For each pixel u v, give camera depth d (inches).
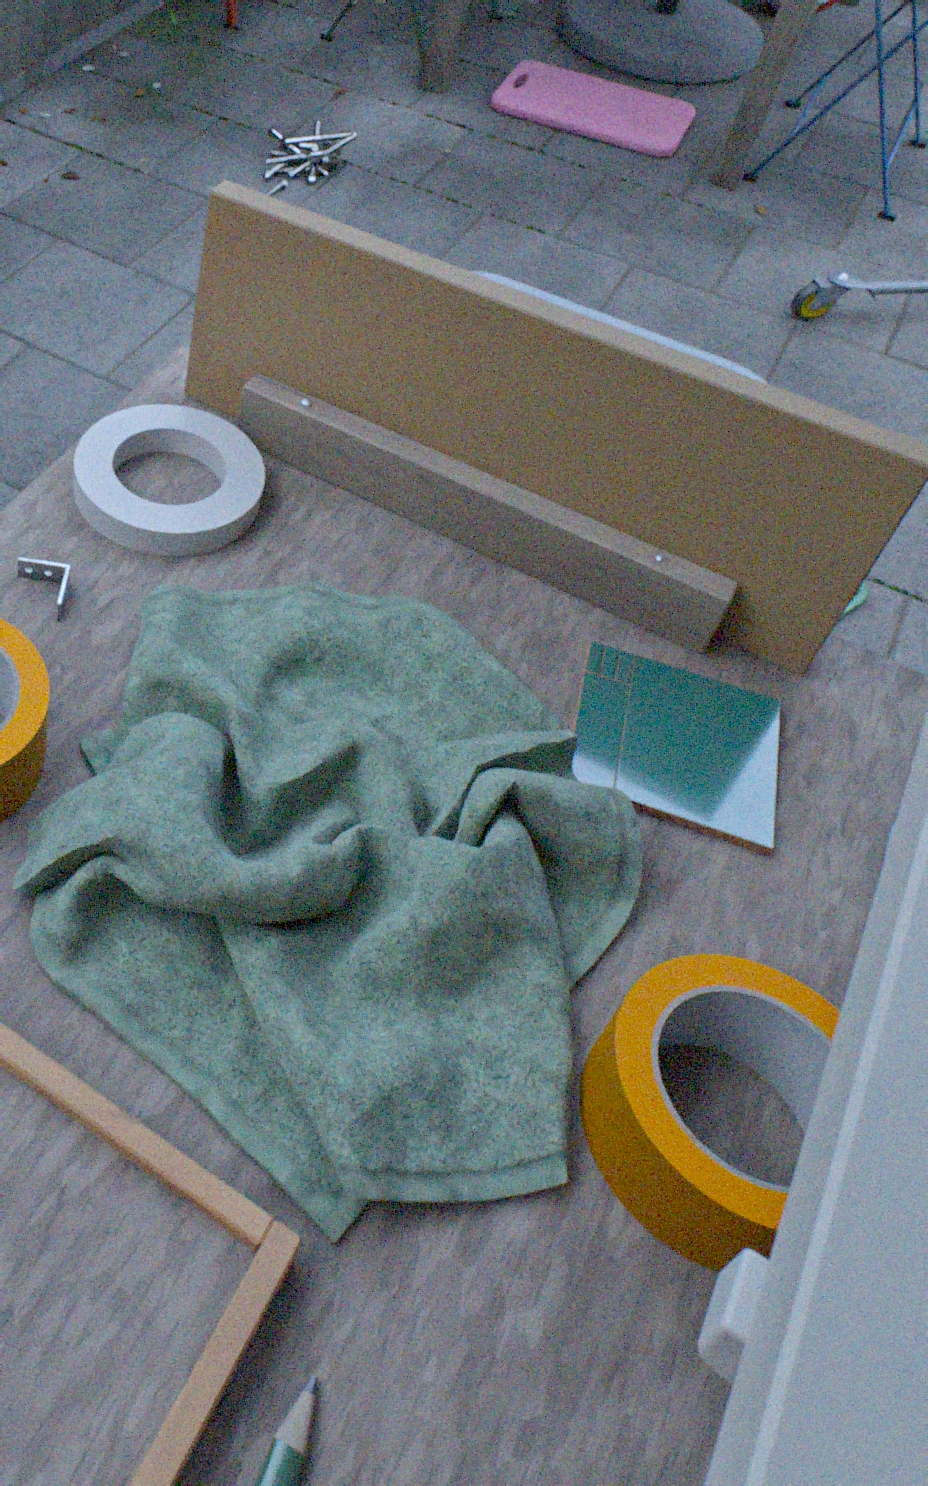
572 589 31.43
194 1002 23.81
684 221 107.72
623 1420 19.64
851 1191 6.79
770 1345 6.48
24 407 87.80
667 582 29.82
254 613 30.30
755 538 28.83
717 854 26.62
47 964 24.19
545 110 118.19
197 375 35.70
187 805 24.10
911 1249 6.60
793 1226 7.03
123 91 120.06
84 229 103.50
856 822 27.30
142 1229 20.82
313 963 24.02
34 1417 18.99
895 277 103.01
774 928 25.50
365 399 32.89
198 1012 23.70
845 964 25.02
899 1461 5.96
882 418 90.44
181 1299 20.14
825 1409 6.10
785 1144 22.59
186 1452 18.44
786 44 103.26
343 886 24.12
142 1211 21.01
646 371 28.20
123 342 93.29
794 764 28.28
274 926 24.28
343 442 33.04
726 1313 7.01
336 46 128.35
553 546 31.08
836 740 28.78
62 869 24.82
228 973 24.24
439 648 28.90
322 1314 20.48
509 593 31.53
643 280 101.40
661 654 30.35
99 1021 23.67
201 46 127.13
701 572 29.76
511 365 30.00
